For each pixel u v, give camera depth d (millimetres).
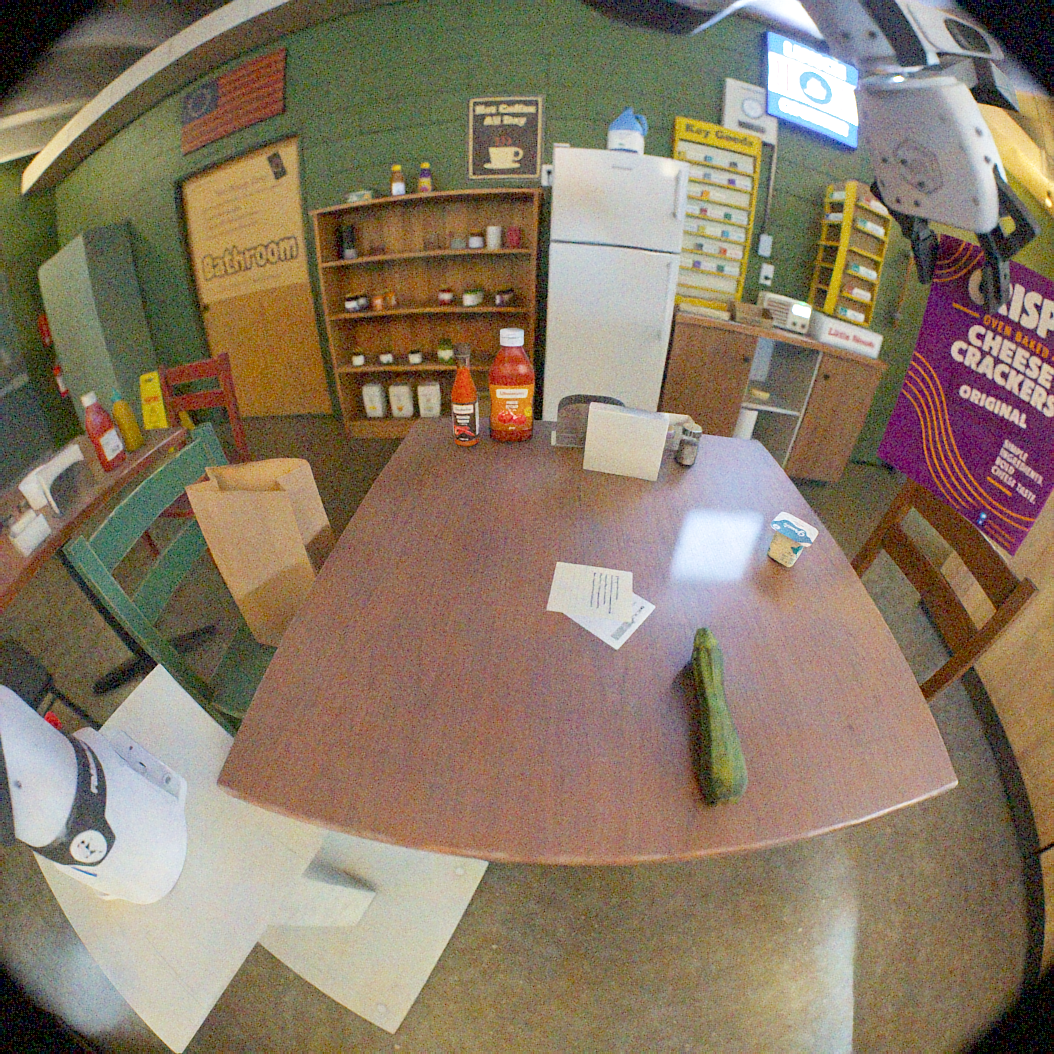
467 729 334
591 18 994
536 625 427
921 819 689
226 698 613
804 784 276
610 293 1488
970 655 429
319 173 1607
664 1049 383
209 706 601
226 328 2282
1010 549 181
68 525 542
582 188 1226
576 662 392
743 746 314
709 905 662
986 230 97
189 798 276
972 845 543
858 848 688
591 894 713
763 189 1504
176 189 1524
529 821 272
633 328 1571
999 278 118
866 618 423
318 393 2611
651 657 396
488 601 452
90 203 1363
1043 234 822
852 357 1536
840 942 496
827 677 363
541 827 268
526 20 1028
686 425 675
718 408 1849
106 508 1826
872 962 412
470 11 987
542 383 2407
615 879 740
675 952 582
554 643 410
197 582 1416
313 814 259
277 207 1768
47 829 107
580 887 728
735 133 1265
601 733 333
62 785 137
